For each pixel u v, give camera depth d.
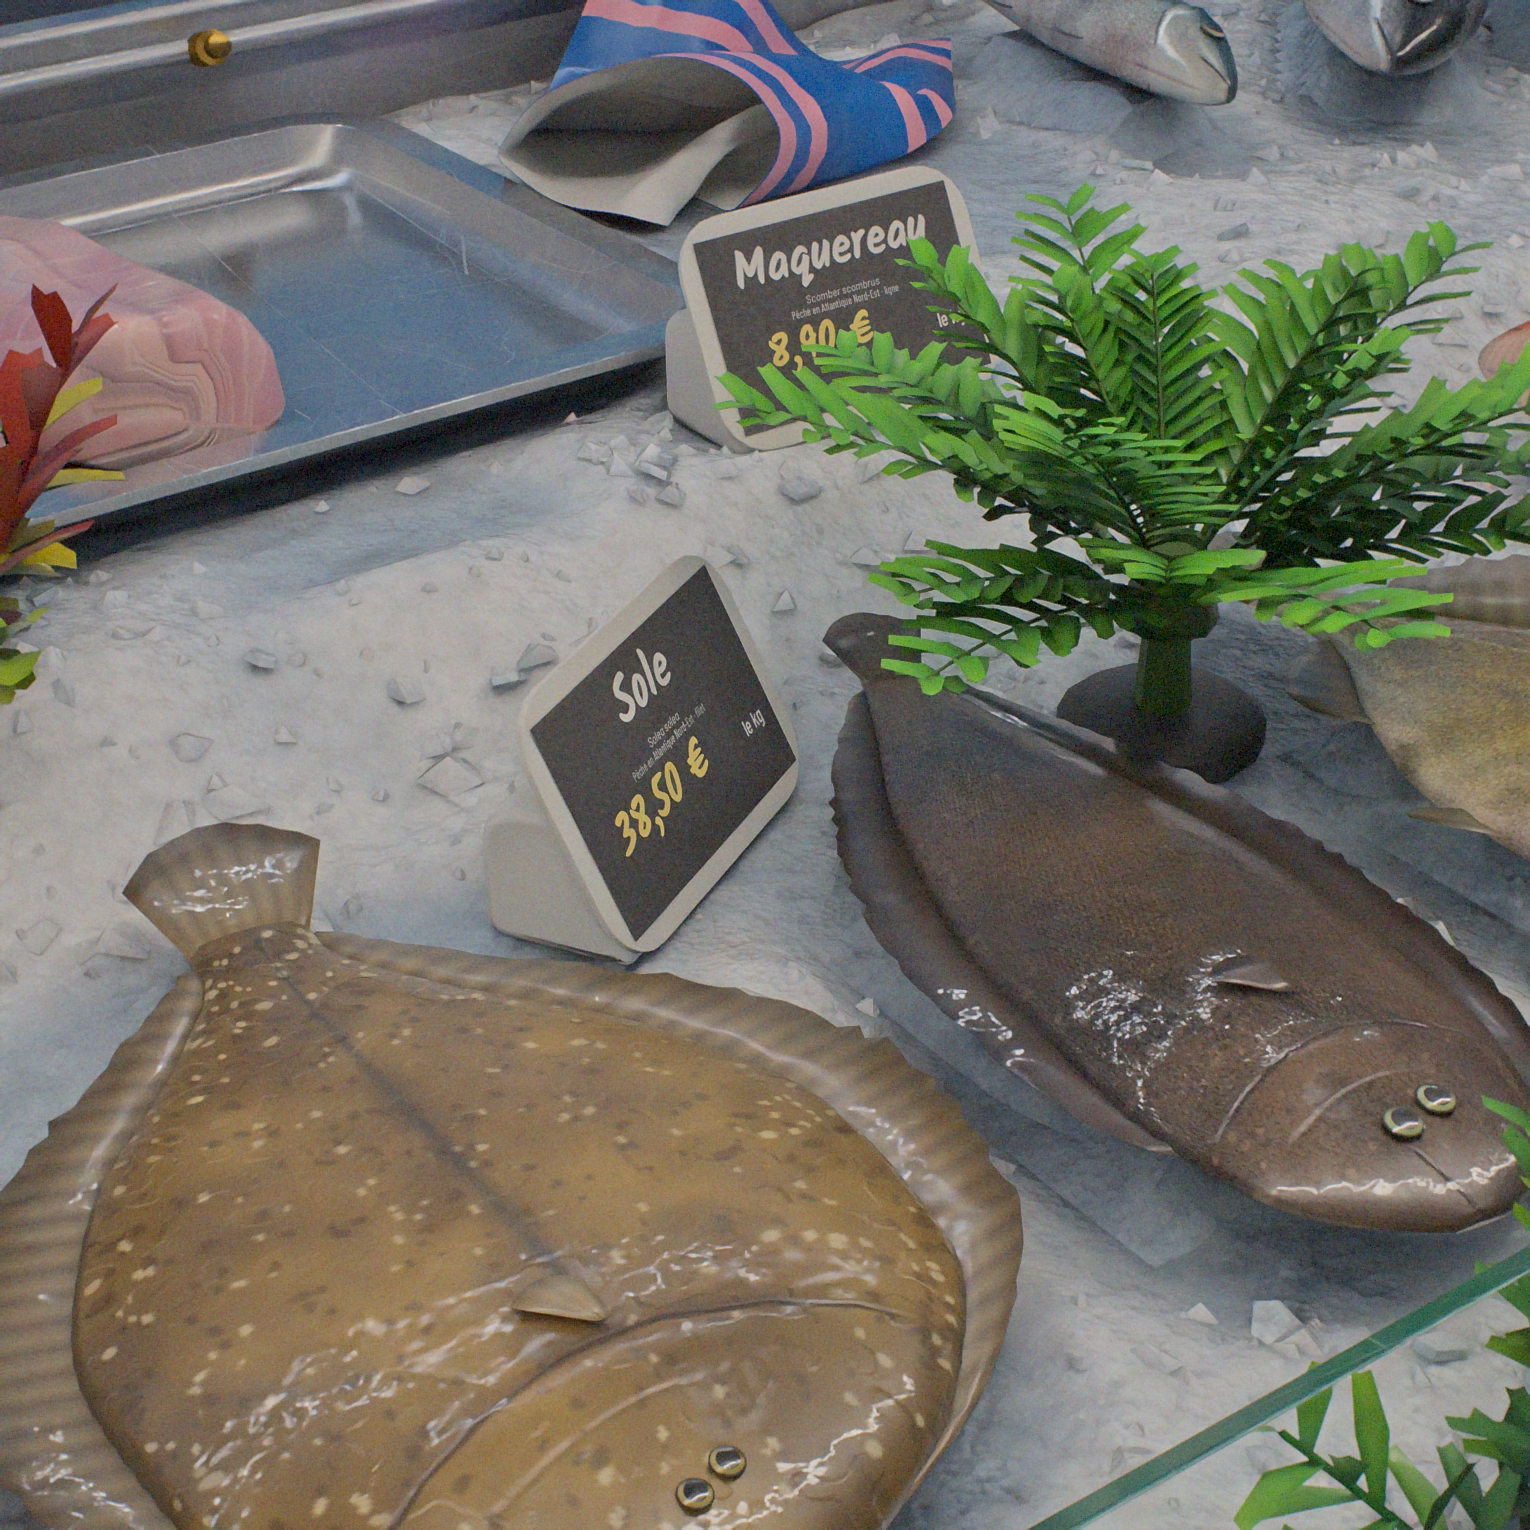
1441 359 0.920
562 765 0.647
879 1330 0.497
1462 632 0.735
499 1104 0.552
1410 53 1.024
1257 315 0.768
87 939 0.663
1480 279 0.948
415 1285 0.502
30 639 0.719
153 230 0.986
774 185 0.991
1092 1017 0.583
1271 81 1.112
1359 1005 0.579
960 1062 0.626
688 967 0.659
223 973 0.614
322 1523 0.462
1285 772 0.734
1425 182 0.997
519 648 0.748
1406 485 0.675
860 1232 0.520
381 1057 0.572
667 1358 0.482
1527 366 0.690
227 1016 0.597
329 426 0.792
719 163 1.030
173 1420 0.486
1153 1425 0.526
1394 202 0.991
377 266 0.953
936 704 0.712
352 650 0.737
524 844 0.654
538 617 0.755
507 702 0.738
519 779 0.718
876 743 0.701
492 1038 0.579
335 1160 0.539
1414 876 0.691
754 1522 0.461
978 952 0.613
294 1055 0.577
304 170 1.026
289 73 1.064
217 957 0.620
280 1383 0.486
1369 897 0.637
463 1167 0.532
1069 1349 0.541
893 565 0.673
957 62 1.150
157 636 0.724
